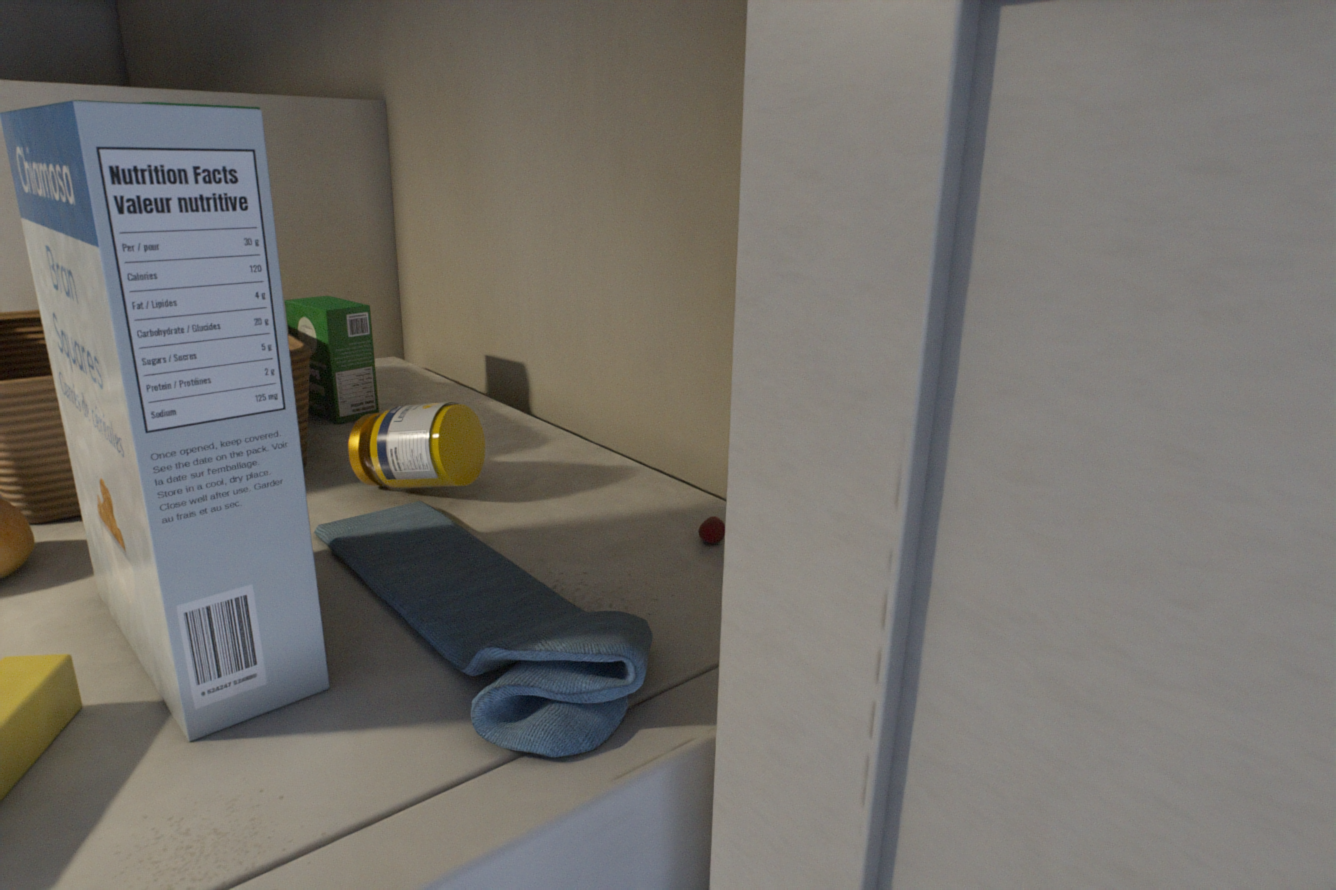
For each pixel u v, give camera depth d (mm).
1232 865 193
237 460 403
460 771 404
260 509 416
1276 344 168
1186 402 183
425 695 461
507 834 367
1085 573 207
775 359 262
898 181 218
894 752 265
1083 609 209
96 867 345
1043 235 200
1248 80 164
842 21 222
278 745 419
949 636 241
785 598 278
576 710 429
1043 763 225
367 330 914
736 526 290
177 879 340
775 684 290
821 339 247
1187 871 201
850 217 231
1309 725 176
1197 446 183
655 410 859
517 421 937
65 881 338
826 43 227
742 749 310
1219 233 172
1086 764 216
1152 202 181
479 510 702
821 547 262
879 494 241
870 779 264
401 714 444
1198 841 198
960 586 235
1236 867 192
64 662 427
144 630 449
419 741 424
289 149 1145
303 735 427
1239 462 177
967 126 210
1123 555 199
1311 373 165
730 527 293
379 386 1066
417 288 1238
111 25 2488
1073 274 196
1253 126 165
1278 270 166
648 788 408
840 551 256
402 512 673
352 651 500
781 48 239
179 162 358
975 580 231
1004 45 199
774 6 238
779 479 270
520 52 928
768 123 247
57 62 2432
